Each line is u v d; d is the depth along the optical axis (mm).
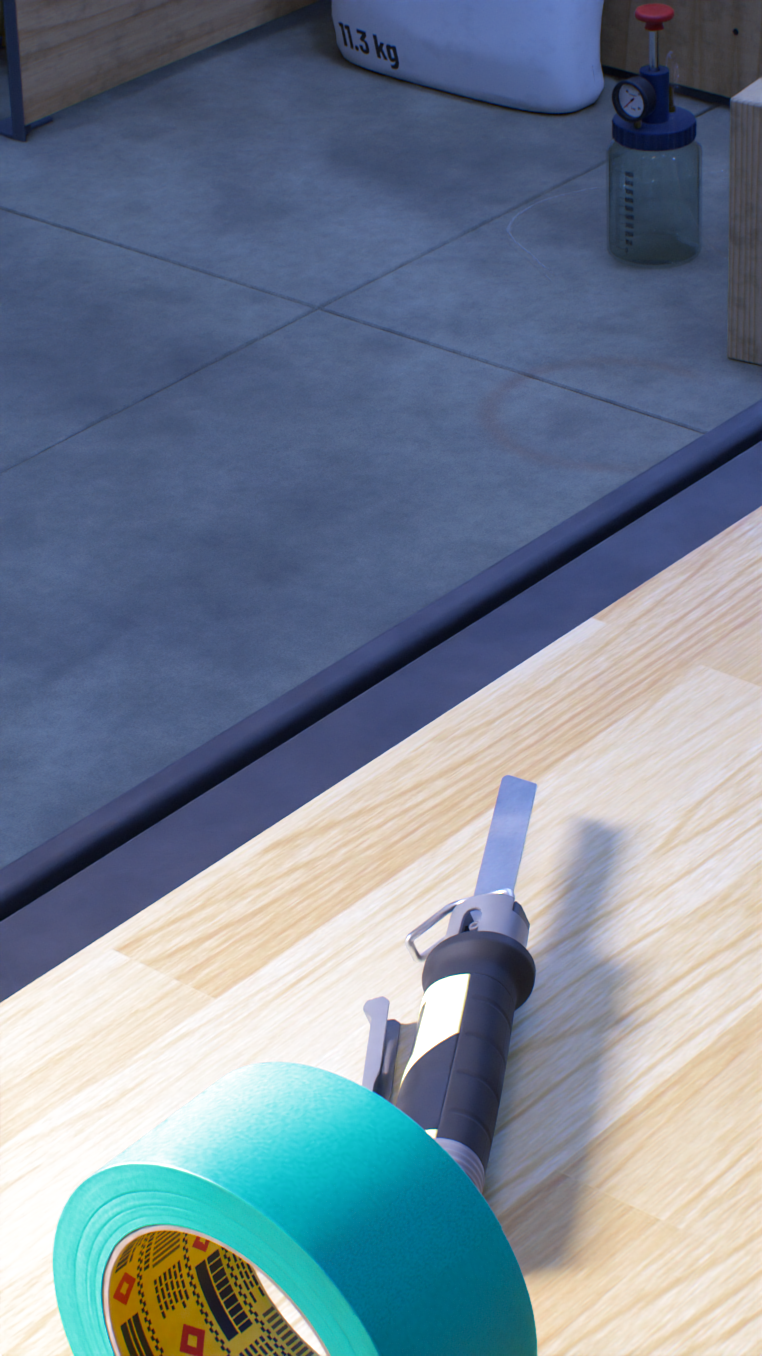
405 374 3585
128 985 1082
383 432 3472
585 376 3568
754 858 1131
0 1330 943
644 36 4240
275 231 3919
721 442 1397
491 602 1299
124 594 3203
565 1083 1031
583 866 1131
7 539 3303
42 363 3639
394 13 4262
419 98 4265
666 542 1325
